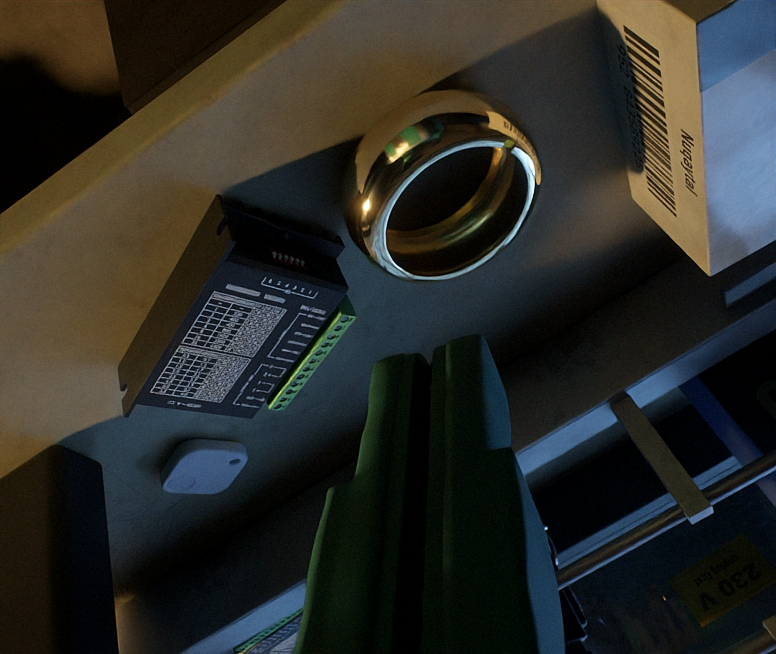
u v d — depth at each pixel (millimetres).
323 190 269
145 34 425
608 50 264
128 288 270
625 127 292
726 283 364
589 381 371
